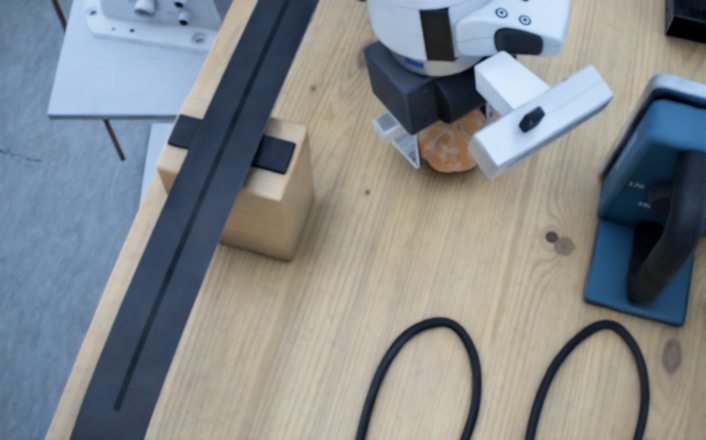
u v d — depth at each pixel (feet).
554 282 2.219
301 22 2.095
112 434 1.651
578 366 2.123
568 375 2.114
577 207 2.310
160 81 3.119
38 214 5.512
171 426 2.061
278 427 2.062
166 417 2.071
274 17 2.102
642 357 2.109
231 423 2.066
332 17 2.577
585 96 1.752
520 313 2.184
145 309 1.756
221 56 2.519
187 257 1.810
